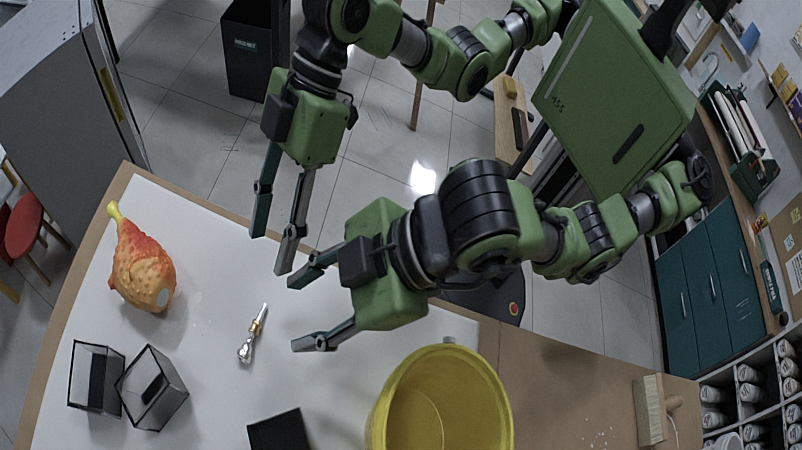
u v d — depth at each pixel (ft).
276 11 4.042
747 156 4.029
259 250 1.862
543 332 5.162
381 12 1.133
